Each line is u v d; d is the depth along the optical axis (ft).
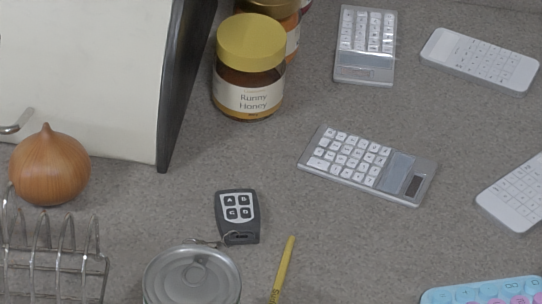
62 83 3.795
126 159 3.926
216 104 4.093
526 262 3.760
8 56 3.789
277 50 3.922
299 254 3.721
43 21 3.765
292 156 4.011
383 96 4.245
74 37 3.763
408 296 3.636
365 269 3.698
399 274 3.693
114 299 3.556
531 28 4.563
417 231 3.819
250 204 3.796
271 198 3.875
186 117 4.106
